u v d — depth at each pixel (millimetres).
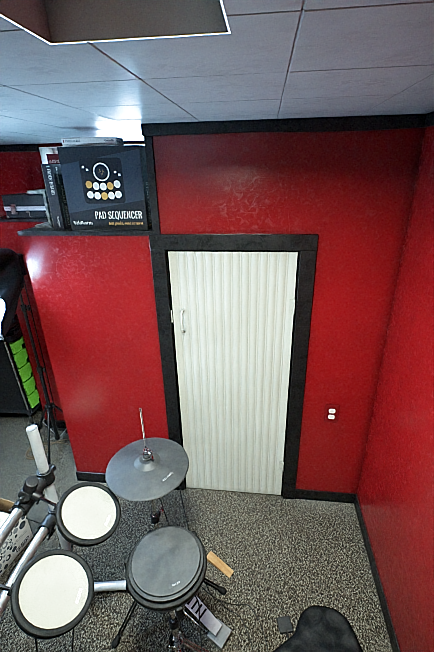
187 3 489
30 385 2693
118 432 2139
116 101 972
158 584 1125
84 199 1623
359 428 1928
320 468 2072
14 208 2140
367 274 1590
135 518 2077
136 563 1186
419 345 1338
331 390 1852
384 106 1143
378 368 1771
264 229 1563
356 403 1867
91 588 1068
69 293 1799
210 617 1569
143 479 1338
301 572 1784
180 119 1347
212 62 635
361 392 1837
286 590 1709
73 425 2157
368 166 1418
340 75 742
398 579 1467
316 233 1545
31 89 814
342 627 1131
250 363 1843
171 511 2116
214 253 1632
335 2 412
